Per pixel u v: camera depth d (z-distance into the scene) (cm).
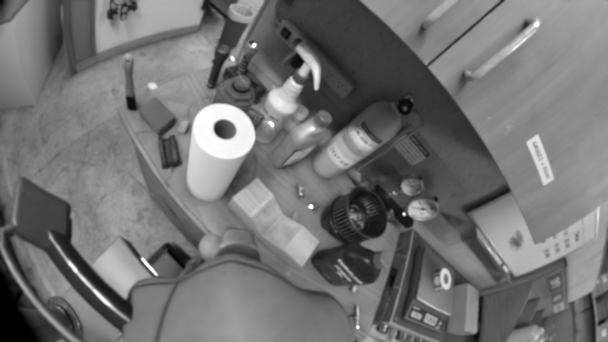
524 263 64.9
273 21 61.3
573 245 48.0
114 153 83.9
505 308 63.6
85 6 47.0
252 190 46.6
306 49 45.1
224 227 42.6
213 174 32.9
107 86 92.6
